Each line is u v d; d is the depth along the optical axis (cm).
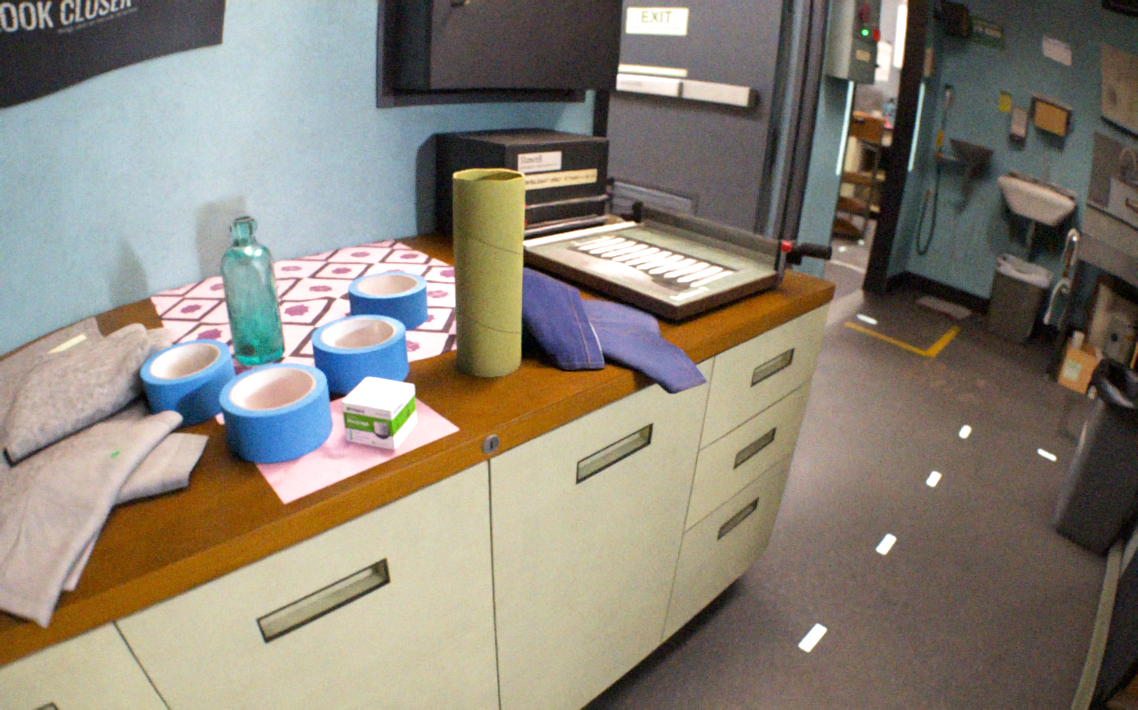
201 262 90.4
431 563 59.9
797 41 204.8
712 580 119.0
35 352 64.6
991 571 144.3
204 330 73.9
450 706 71.5
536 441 64.7
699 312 90.0
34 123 55.9
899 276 359.2
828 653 122.9
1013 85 277.4
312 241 104.1
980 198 317.4
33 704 29.0
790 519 163.7
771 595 138.5
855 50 201.0
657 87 240.5
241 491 47.4
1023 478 183.9
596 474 75.0
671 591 106.4
